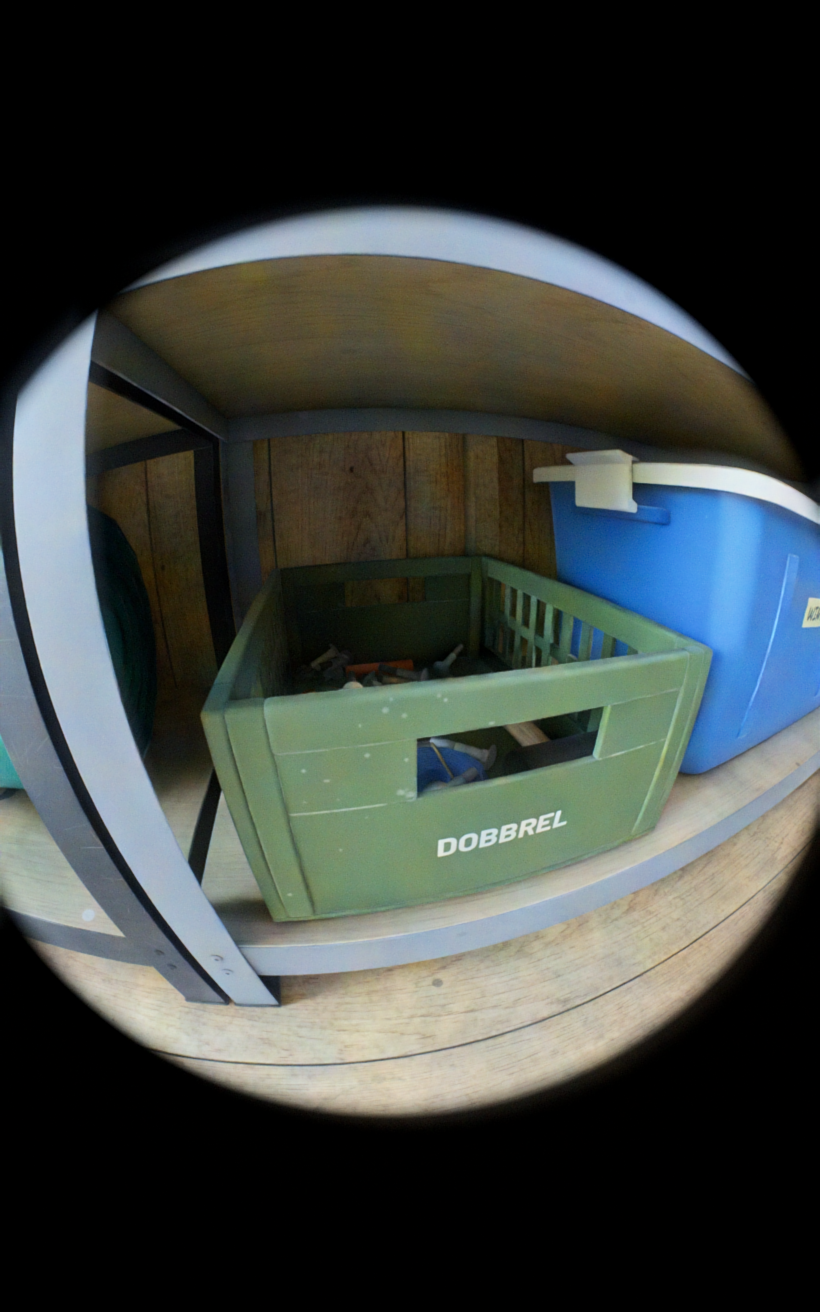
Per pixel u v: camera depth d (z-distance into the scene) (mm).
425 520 613
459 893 239
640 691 205
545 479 461
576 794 227
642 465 292
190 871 172
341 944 218
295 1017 238
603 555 416
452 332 231
